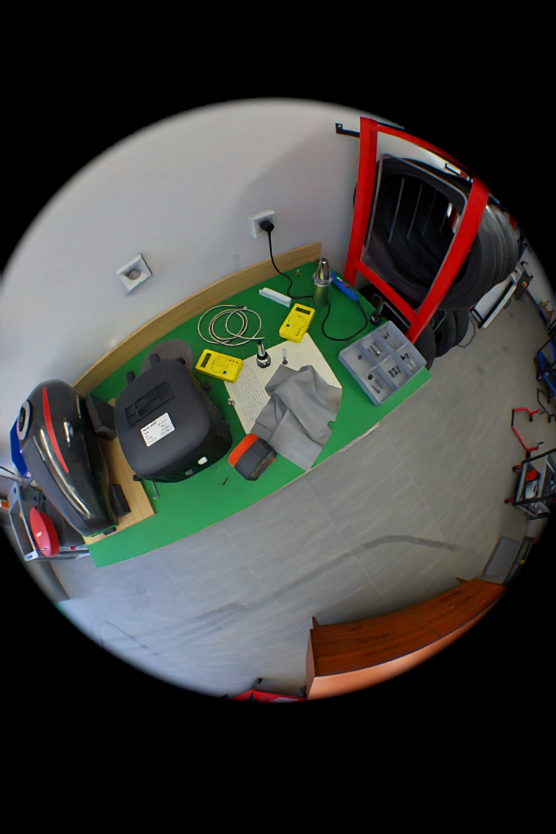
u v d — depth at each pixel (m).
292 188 0.539
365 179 0.439
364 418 0.650
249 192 0.501
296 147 0.373
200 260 0.652
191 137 0.231
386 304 1.044
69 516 0.407
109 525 0.482
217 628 1.067
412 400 1.547
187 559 1.290
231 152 0.336
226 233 0.609
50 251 0.263
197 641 0.995
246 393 0.699
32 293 0.303
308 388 0.658
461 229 0.302
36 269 0.260
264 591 1.193
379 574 1.162
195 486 0.620
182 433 0.471
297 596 1.164
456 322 1.124
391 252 0.750
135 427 0.475
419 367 0.685
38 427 0.367
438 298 0.545
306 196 0.589
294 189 0.545
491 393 1.493
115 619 0.986
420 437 1.455
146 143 0.177
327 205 0.656
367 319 0.760
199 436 0.472
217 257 0.678
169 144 0.222
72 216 0.236
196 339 0.778
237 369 0.697
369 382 0.680
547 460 0.713
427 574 1.087
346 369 0.703
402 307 0.731
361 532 1.290
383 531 1.273
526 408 1.299
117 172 0.217
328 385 0.673
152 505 0.598
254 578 1.232
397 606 1.023
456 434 1.426
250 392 0.699
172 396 0.483
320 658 0.546
